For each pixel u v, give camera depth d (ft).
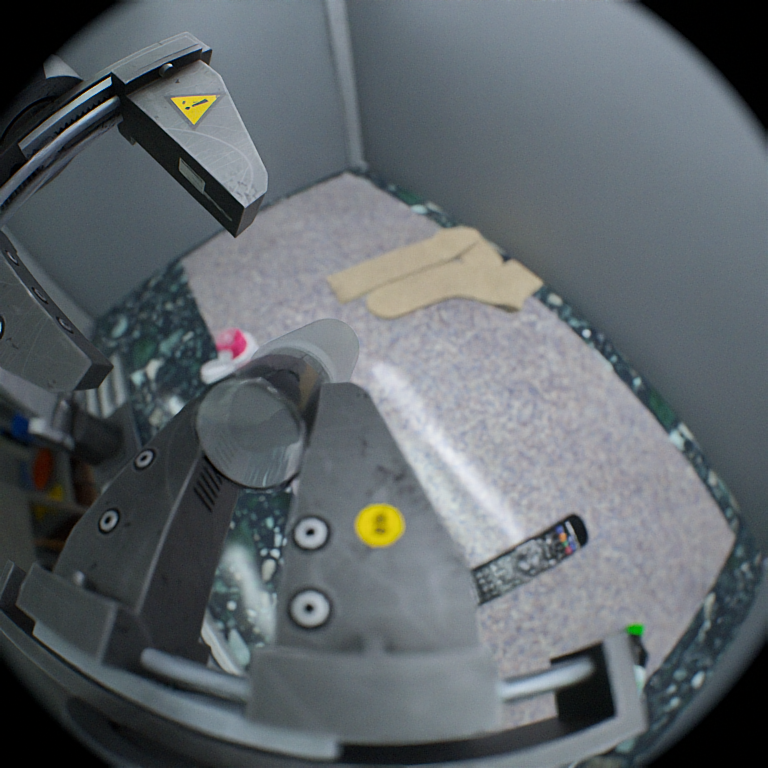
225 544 1.292
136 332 1.950
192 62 0.213
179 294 2.068
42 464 3.769
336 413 0.272
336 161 2.541
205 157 0.247
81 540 0.165
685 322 1.080
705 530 1.045
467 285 1.829
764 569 0.751
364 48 1.490
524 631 1.026
